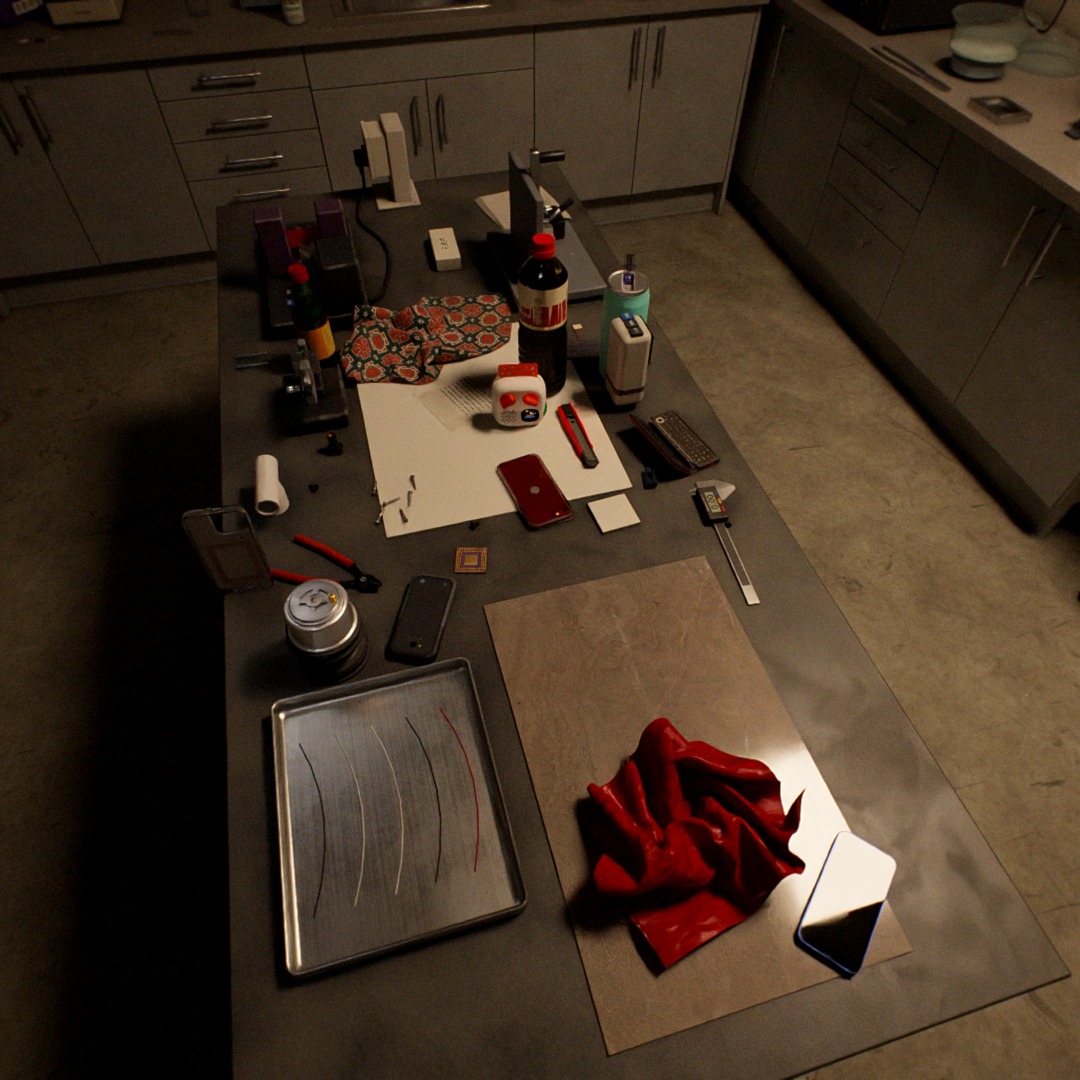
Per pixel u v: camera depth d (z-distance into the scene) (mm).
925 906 779
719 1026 712
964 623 2007
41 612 2015
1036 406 2038
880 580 2095
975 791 1720
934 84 2139
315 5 2555
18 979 1475
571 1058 696
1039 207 1906
